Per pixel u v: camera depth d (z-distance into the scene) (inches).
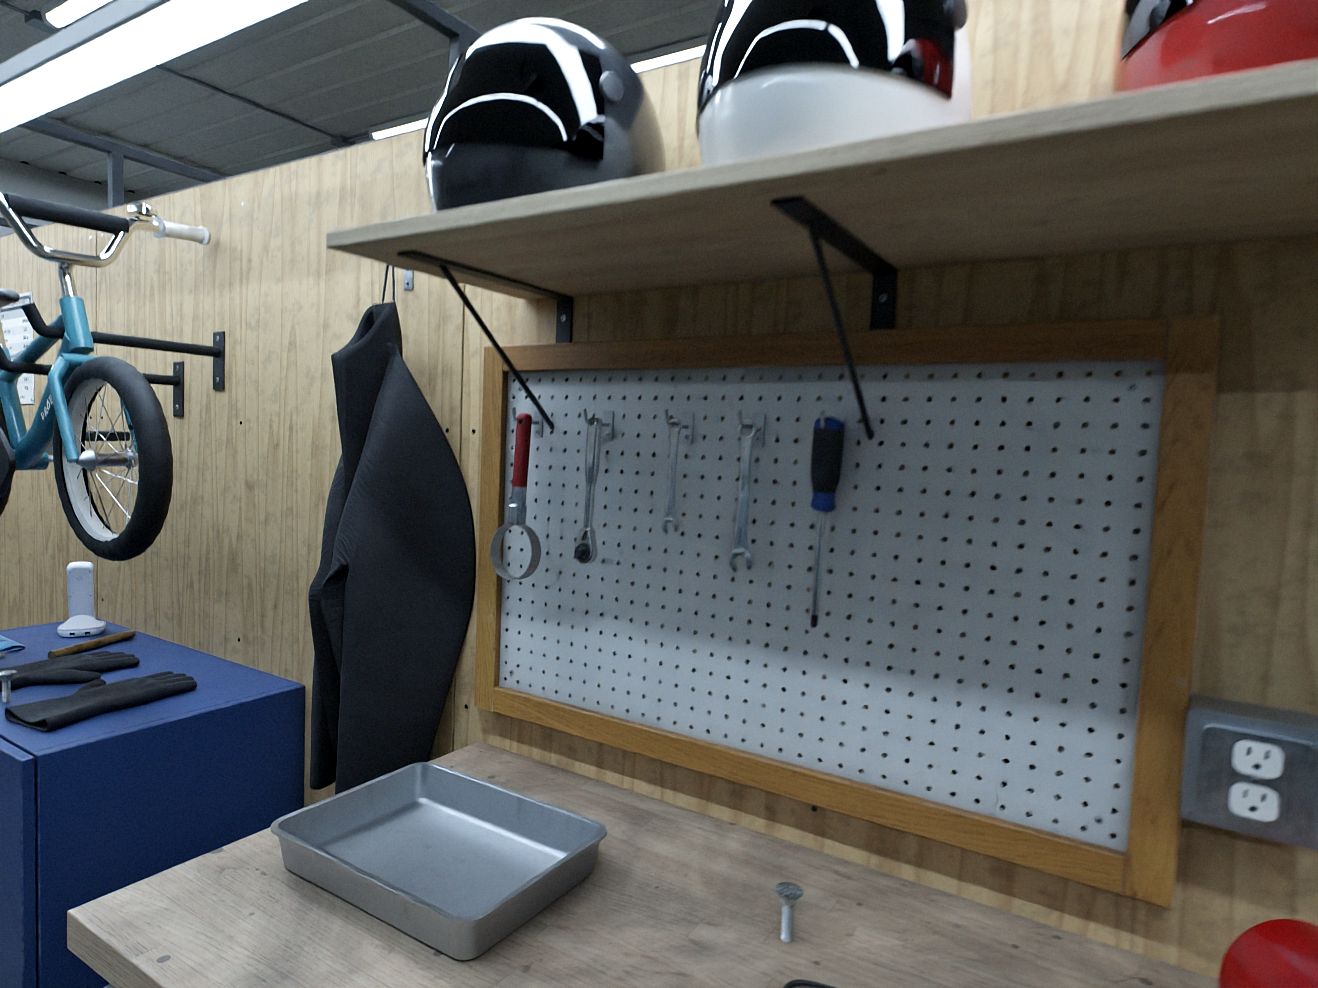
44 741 47.04
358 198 54.55
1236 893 29.29
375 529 47.84
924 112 25.40
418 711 48.98
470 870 34.85
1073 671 31.17
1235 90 17.88
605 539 43.14
